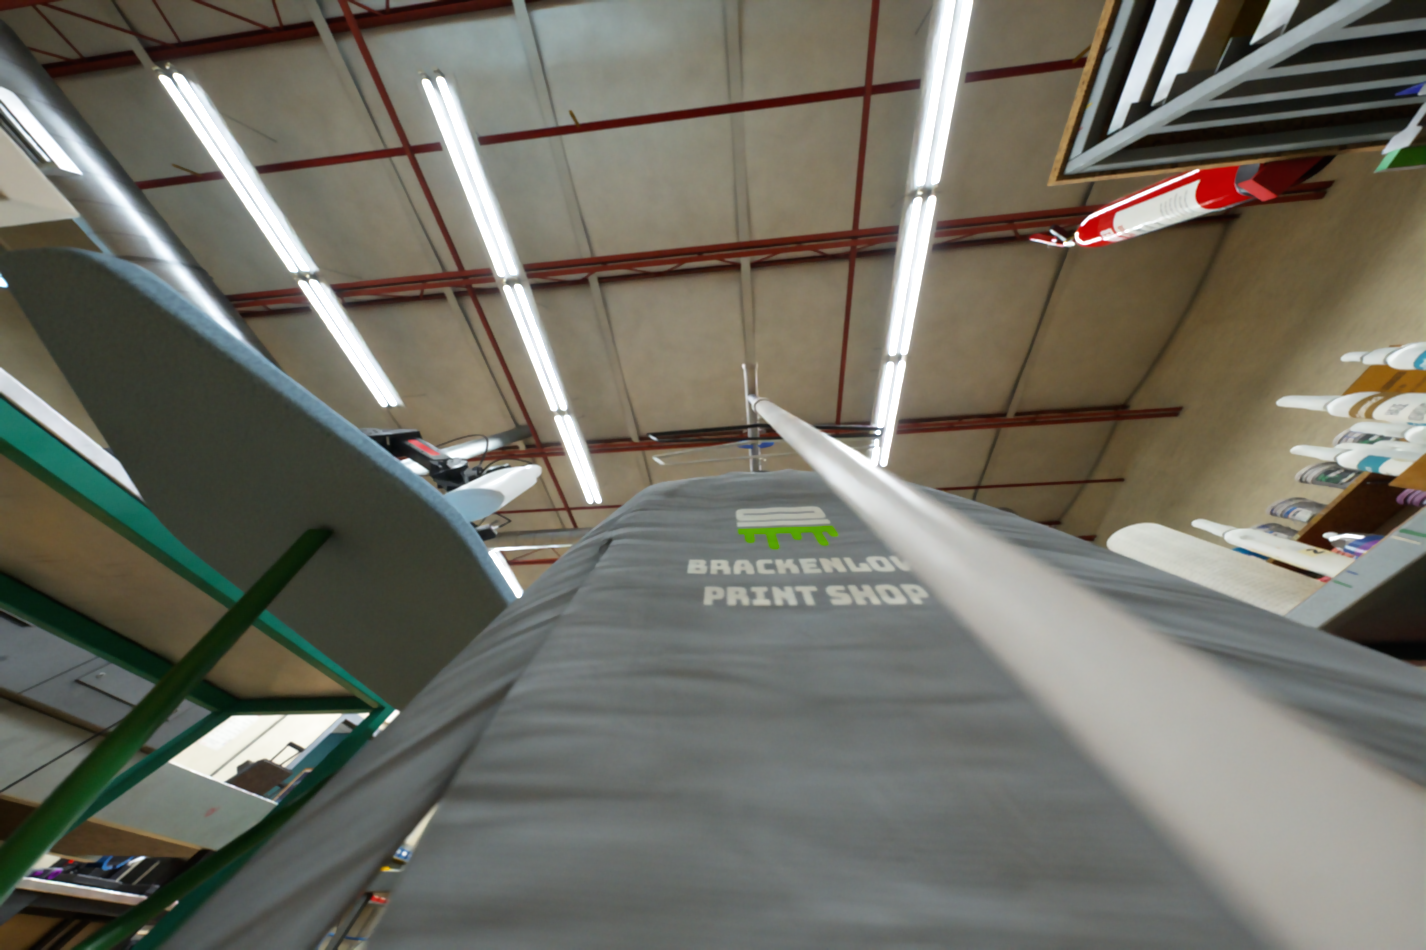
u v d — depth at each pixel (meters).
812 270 2.304
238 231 2.238
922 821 0.131
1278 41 0.385
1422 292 1.565
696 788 0.144
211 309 2.028
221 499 0.336
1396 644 0.484
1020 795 0.138
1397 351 0.404
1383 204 1.632
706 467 3.148
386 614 0.434
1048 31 1.690
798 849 0.125
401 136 1.778
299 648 0.508
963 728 0.163
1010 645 0.061
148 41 1.810
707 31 1.733
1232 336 2.152
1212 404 2.272
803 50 1.744
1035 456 2.993
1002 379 2.646
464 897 0.115
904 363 2.254
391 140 1.974
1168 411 2.438
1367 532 1.745
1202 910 0.108
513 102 1.879
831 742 0.160
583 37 1.755
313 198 2.113
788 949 0.103
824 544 0.338
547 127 1.921
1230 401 2.191
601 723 0.171
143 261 1.830
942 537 0.086
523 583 4.091
